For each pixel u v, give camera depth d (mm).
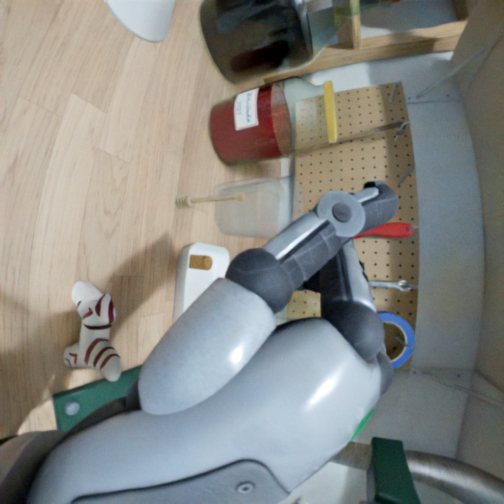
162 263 277
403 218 399
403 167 408
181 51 282
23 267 139
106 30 177
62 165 164
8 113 119
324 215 54
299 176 517
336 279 55
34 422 129
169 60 264
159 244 271
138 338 241
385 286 371
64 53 146
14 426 116
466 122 359
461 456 268
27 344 137
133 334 235
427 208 391
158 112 257
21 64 119
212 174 373
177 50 275
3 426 110
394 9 447
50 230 158
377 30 470
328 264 63
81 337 152
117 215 217
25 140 134
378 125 441
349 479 365
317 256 51
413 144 414
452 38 342
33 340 142
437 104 392
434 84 357
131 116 223
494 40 238
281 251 50
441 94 382
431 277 373
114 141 207
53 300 160
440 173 383
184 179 309
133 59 214
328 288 53
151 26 211
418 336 368
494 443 218
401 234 367
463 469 131
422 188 399
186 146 309
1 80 110
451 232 364
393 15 448
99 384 183
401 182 396
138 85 226
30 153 139
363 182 445
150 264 259
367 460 166
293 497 410
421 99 404
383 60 458
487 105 278
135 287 239
